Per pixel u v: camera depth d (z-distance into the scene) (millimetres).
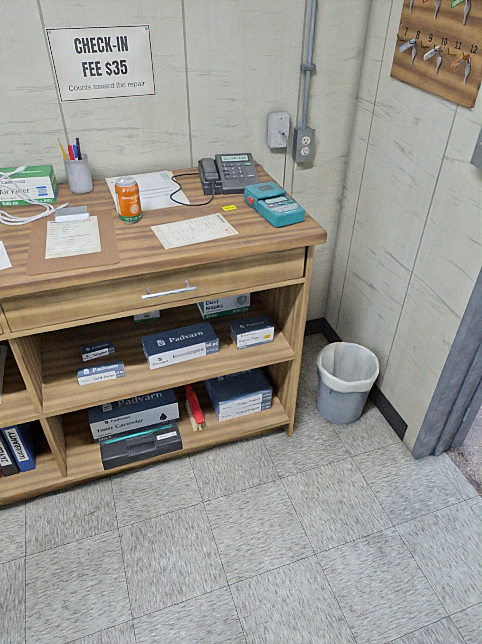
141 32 1439
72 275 1191
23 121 1478
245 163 1640
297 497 1769
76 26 1377
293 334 1686
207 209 1479
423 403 1780
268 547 1623
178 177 1671
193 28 1479
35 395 1435
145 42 1458
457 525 1691
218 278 1379
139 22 1423
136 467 1854
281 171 1874
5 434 1578
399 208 1683
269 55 1601
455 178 1404
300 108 1746
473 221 1371
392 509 1736
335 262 2215
